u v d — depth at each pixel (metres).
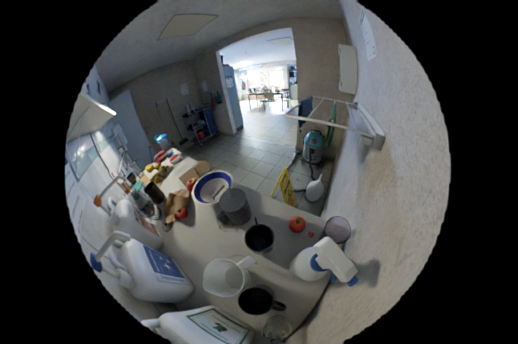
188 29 0.606
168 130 2.334
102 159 0.303
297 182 1.638
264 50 2.630
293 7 0.393
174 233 0.387
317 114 1.583
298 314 0.142
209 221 0.430
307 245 0.318
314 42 0.857
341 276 0.086
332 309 0.091
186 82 2.204
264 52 2.889
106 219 0.164
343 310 0.062
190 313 0.088
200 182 0.518
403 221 0.075
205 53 1.729
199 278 0.255
